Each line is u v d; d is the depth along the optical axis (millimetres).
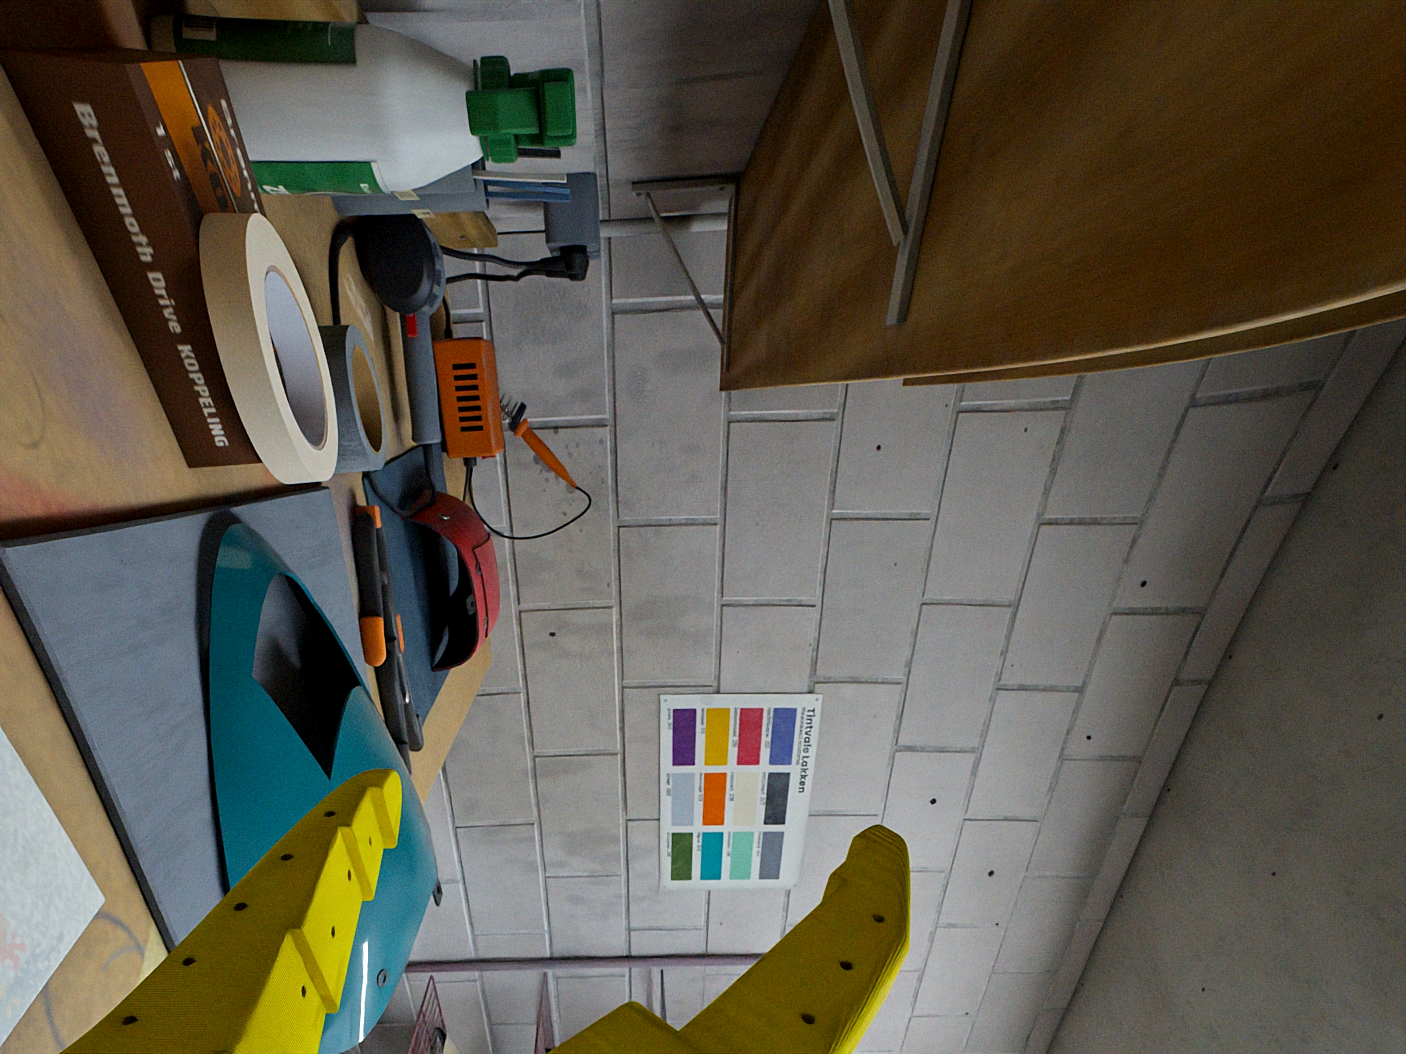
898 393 1240
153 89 351
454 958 2117
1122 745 1658
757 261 793
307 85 439
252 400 398
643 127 754
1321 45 172
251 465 522
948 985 2157
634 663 1577
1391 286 151
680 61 634
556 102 436
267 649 537
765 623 1514
